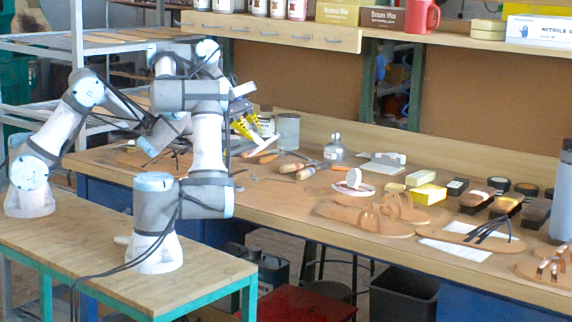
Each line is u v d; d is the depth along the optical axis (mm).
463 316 1646
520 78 2211
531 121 2217
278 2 2365
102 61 5540
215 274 1643
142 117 1974
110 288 1556
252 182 2103
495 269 1582
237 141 2463
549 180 2132
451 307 1659
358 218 1778
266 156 2296
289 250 3943
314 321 2129
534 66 2181
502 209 1848
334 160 2341
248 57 2772
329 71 2583
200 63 1805
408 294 2922
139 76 5045
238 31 2391
